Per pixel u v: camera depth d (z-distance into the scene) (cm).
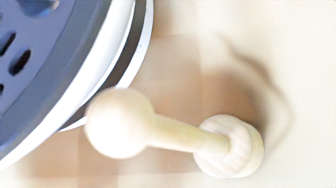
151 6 20.3
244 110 18.7
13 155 12.5
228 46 19.3
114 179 20.1
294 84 18.2
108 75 17.8
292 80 18.3
